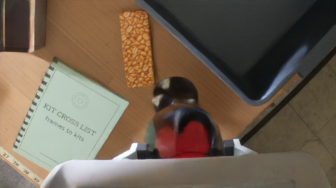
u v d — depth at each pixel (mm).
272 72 390
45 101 452
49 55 436
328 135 1476
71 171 201
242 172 186
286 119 1432
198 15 421
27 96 456
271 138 1464
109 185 183
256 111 479
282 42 420
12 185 1513
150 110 471
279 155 202
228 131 489
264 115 1419
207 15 422
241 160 201
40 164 489
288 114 1423
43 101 451
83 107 457
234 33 431
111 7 417
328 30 339
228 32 431
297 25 415
